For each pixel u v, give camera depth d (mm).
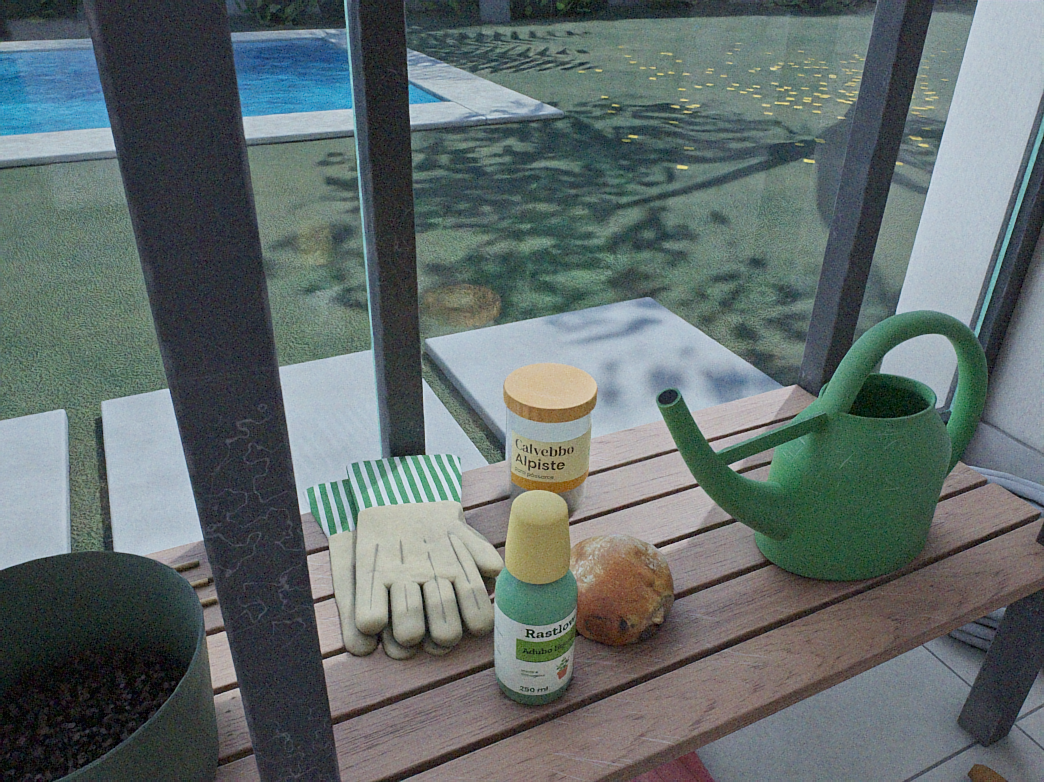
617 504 838
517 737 597
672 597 694
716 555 773
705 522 815
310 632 387
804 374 1045
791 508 720
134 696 584
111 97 251
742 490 691
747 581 744
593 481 871
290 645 386
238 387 314
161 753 478
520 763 579
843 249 944
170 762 490
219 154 272
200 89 261
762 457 916
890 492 696
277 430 330
